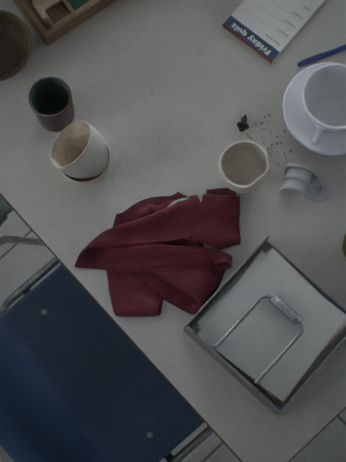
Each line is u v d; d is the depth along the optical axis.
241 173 1.628
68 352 1.876
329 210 1.628
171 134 1.660
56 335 1.884
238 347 1.540
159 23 1.706
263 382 1.527
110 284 1.601
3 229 2.388
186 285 1.580
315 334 1.544
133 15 1.710
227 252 1.614
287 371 1.531
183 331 1.586
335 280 1.602
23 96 1.678
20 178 1.646
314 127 1.650
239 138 1.657
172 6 1.713
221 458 2.261
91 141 1.521
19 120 1.669
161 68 1.687
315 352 1.537
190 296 1.584
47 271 1.931
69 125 1.571
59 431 1.750
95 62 1.691
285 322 1.548
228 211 1.616
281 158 1.649
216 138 1.658
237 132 1.660
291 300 1.556
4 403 1.630
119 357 1.875
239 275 1.601
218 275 1.600
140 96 1.676
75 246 1.619
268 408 1.554
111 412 1.850
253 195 1.635
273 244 1.616
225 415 1.555
